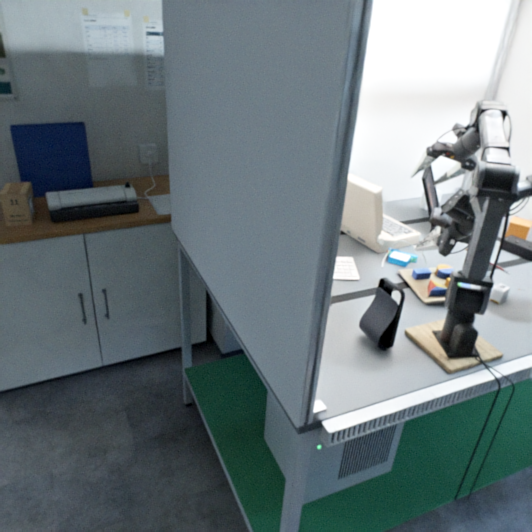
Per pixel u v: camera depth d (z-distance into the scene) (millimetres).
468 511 1707
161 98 2242
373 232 1540
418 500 1484
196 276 2162
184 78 1243
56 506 1642
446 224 1314
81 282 1930
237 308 1135
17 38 1892
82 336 2049
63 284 1900
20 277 1811
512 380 1120
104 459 1818
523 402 1887
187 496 1700
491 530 1648
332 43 607
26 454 1819
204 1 1015
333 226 722
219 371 1952
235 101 942
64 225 1828
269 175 848
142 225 1919
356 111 636
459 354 1110
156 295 2116
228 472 1538
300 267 791
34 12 1877
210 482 1755
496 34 1850
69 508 1638
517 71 1856
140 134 2277
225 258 1161
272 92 786
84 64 2037
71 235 1821
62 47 1973
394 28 1663
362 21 584
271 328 954
